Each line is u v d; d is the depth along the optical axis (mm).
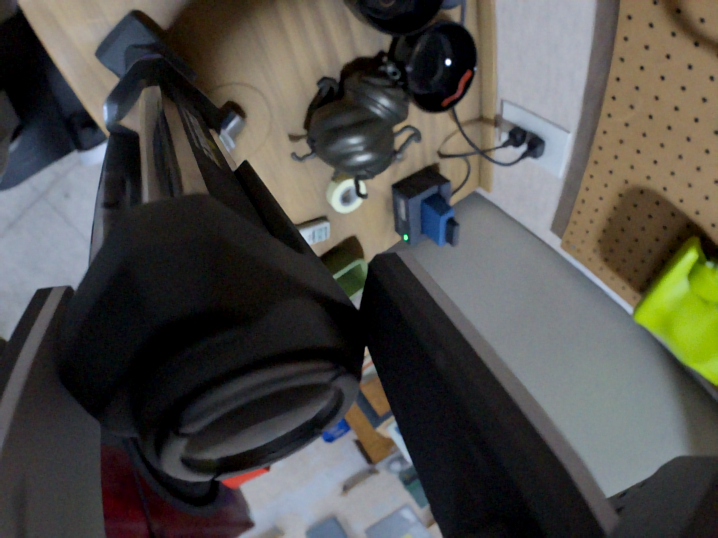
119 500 1010
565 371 462
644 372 418
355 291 579
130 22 194
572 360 469
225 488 1901
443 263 634
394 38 368
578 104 371
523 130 477
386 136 349
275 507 2970
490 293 575
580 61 326
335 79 367
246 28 274
